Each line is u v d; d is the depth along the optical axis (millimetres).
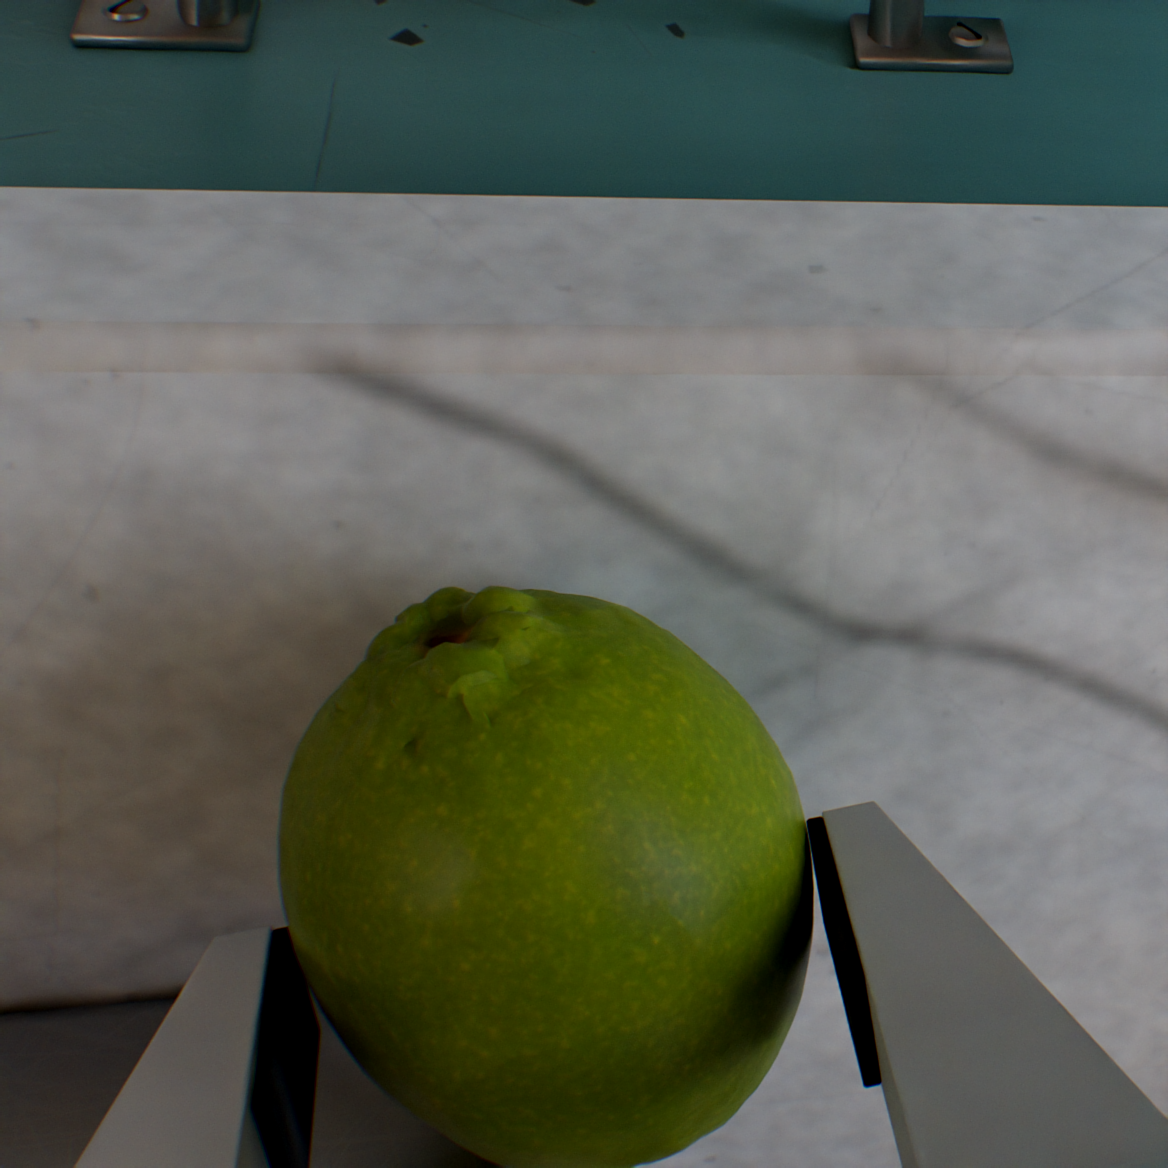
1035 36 353
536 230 278
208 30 322
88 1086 302
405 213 277
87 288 259
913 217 289
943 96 336
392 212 277
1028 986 240
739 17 347
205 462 264
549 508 275
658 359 265
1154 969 348
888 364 270
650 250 277
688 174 312
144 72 316
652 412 268
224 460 264
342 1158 294
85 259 263
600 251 276
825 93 332
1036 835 325
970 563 291
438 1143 297
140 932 311
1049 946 341
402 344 260
